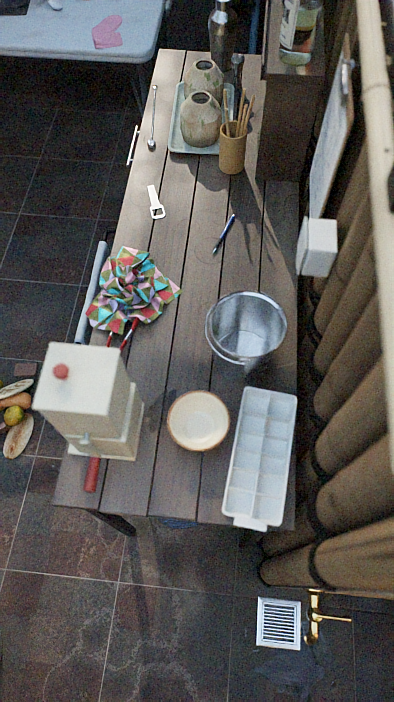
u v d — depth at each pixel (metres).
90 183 2.446
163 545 1.660
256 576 1.614
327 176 0.866
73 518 1.702
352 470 0.631
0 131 2.627
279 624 1.553
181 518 0.896
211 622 1.553
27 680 1.484
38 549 1.656
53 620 1.558
